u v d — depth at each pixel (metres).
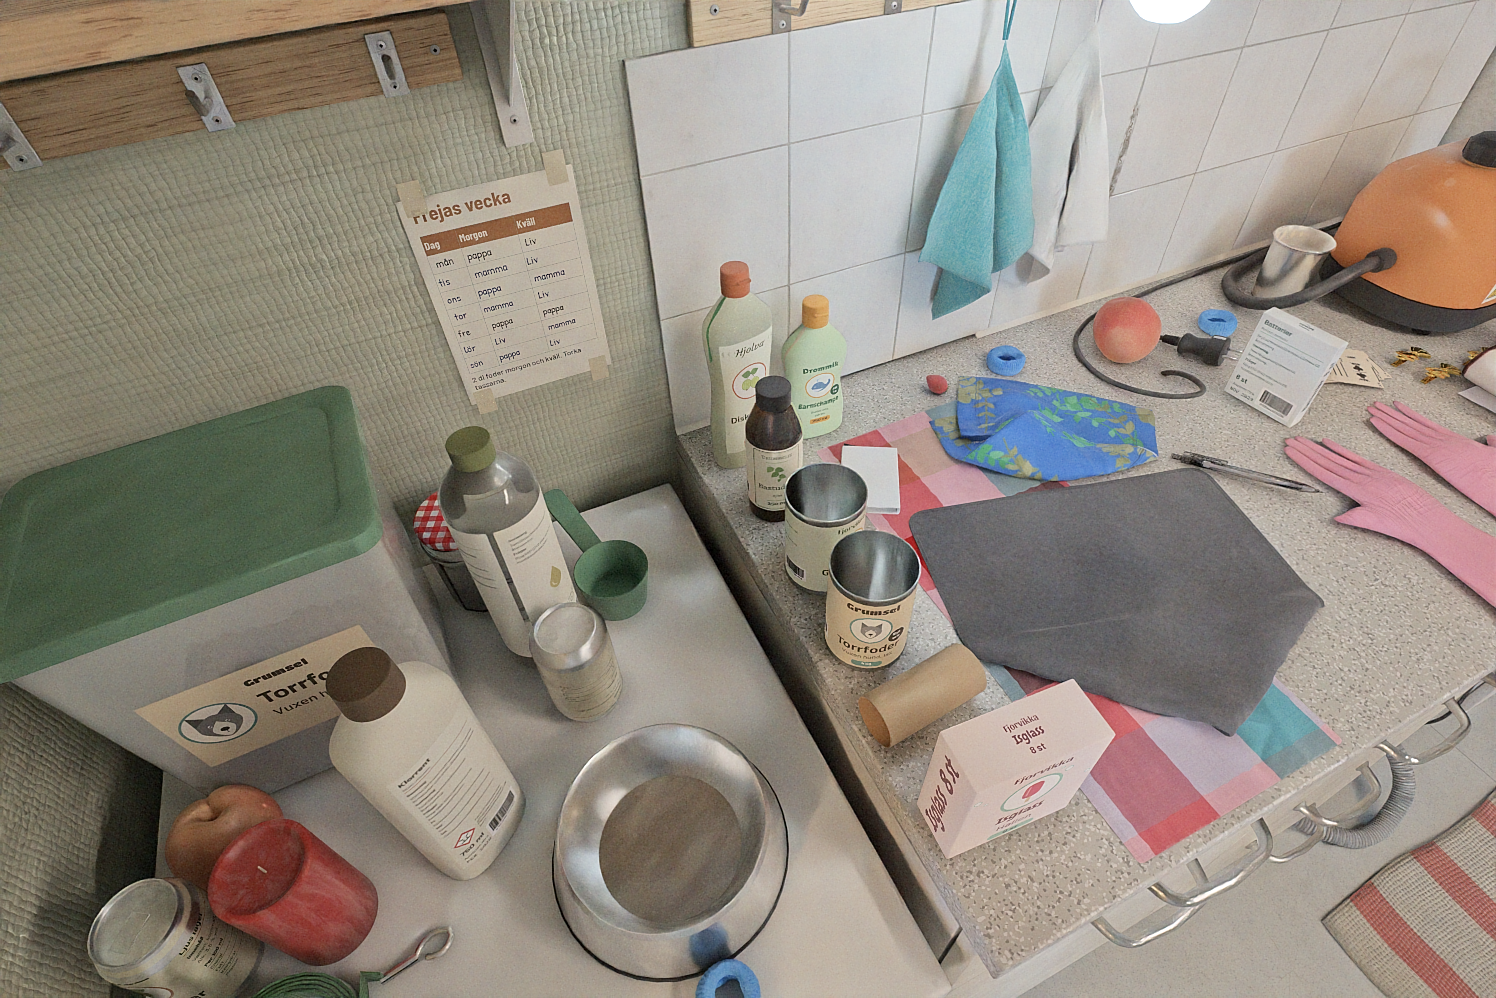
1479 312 0.926
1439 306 0.925
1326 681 0.633
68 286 0.548
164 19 0.303
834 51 0.669
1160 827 0.556
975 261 0.818
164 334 0.597
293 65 0.509
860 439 0.867
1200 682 0.632
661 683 0.715
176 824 0.561
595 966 0.553
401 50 0.529
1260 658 0.638
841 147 0.735
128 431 0.634
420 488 0.799
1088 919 0.518
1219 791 0.573
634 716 0.693
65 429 0.611
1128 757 0.595
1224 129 0.943
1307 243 1.008
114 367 0.597
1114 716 0.619
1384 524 0.729
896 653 0.654
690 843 0.604
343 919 0.540
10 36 0.287
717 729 0.681
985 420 0.874
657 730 0.621
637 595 0.746
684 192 0.697
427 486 0.801
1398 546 0.730
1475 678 0.630
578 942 0.559
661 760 0.636
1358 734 0.599
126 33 0.301
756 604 0.797
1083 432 0.858
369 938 0.571
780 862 0.579
